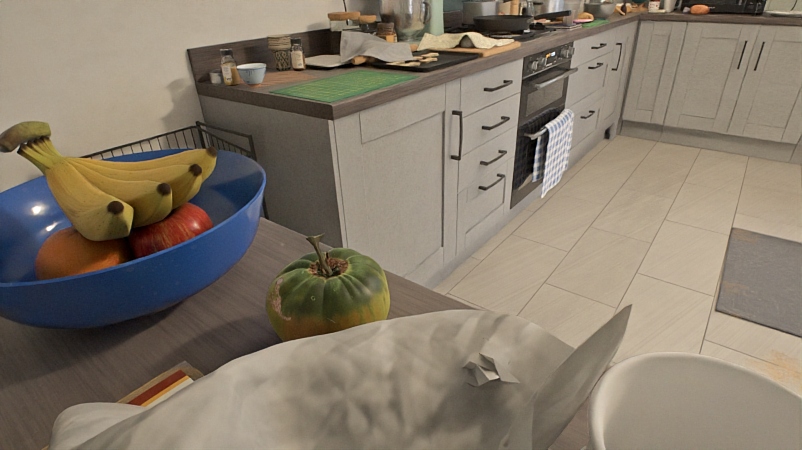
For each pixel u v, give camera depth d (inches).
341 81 50.23
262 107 47.85
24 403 12.27
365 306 12.27
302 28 64.63
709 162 119.10
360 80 50.29
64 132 45.17
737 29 110.33
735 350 60.04
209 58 54.32
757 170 113.31
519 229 91.38
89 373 13.21
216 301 16.09
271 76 55.30
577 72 94.55
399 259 60.01
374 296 12.57
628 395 7.99
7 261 15.94
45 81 42.69
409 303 15.58
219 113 53.75
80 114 45.85
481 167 70.82
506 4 99.05
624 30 114.80
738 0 111.58
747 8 111.13
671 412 8.41
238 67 49.81
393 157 52.60
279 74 56.31
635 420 8.53
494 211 79.98
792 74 107.52
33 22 40.65
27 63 41.18
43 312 12.10
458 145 63.08
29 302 11.72
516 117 76.07
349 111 42.98
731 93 116.62
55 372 13.28
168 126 53.48
